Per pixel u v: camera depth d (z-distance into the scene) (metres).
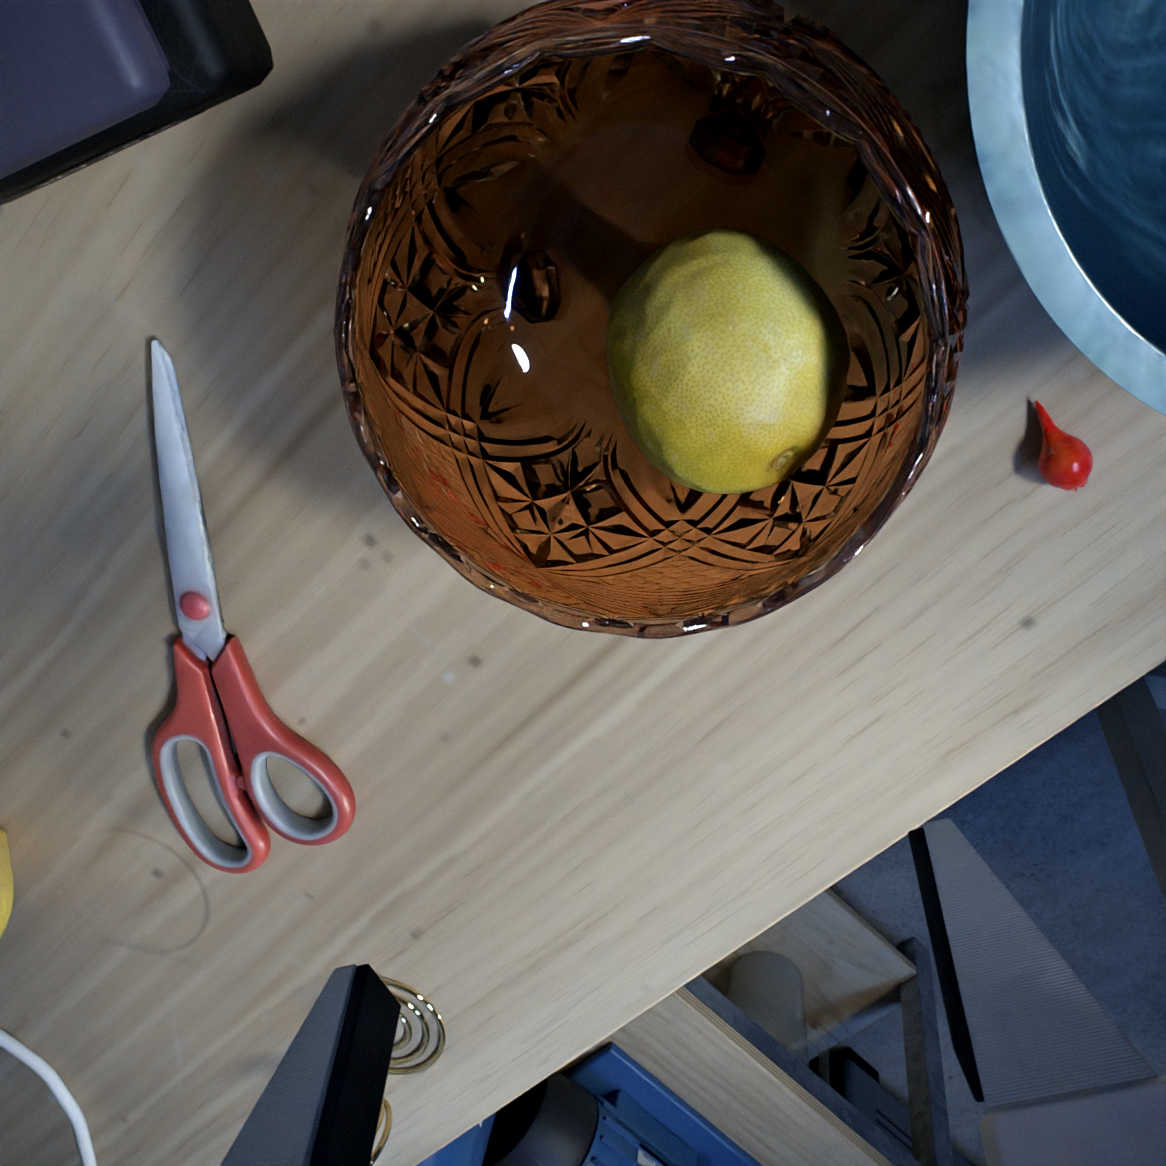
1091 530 0.392
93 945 0.547
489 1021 0.528
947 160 0.352
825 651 0.426
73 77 0.310
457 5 0.355
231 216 0.393
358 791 0.486
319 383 0.413
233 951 0.535
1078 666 0.413
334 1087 0.153
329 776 0.473
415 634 0.450
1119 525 0.390
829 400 0.303
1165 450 0.378
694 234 0.315
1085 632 0.408
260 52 0.355
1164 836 1.016
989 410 0.381
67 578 0.464
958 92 0.344
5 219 0.406
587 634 0.438
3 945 0.556
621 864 0.480
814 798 0.453
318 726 0.475
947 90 0.344
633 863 0.479
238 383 0.418
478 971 0.517
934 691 0.426
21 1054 0.579
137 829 0.513
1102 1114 0.111
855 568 0.411
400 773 0.478
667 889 0.482
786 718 0.440
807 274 0.310
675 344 0.297
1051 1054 0.119
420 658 0.454
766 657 0.431
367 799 0.487
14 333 0.423
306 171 0.383
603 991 0.510
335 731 0.475
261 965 0.536
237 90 0.351
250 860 0.495
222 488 0.436
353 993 0.164
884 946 1.534
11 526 0.458
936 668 0.422
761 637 0.428
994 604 0.408
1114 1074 0.115
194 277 0.404
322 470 0.427
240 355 0.413
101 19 0.304
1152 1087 0.111
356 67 0.367
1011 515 0.394
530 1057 0.534
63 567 0.462
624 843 0.476
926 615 0.414
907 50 0.342
